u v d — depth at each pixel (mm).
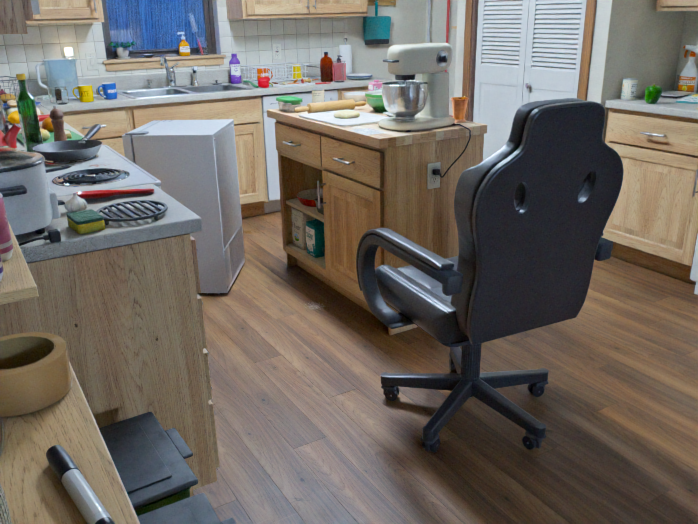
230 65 4896
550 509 1981
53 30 4347
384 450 2262
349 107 3459
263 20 5059
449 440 2308
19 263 1101
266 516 1976
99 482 579
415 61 2800
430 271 1939
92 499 535
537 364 2788
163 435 1492
